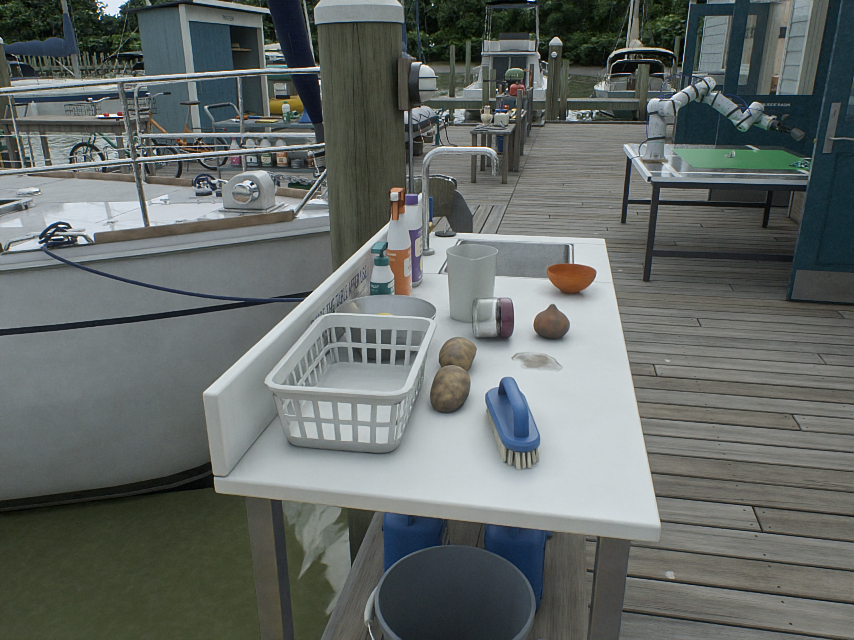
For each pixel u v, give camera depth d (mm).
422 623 1405
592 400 1185
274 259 3295
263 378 1074
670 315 4178
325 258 3408
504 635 1364
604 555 932
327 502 951
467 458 1015
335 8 2278
